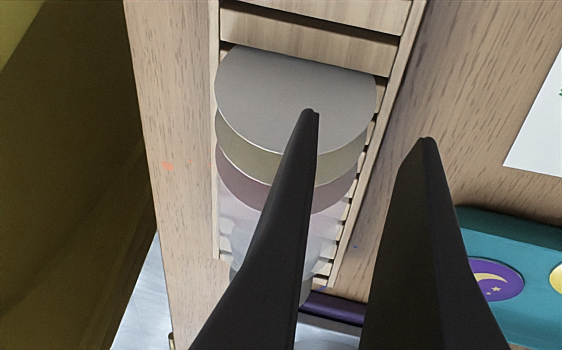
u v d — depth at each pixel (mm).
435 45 319
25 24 888
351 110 297
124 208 1217
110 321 1193
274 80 303
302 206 116
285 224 113
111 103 1147
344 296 550
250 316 103
